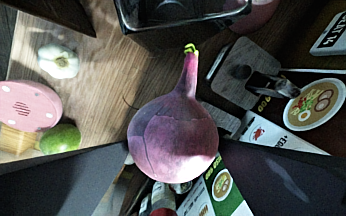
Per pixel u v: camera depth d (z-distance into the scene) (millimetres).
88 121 262
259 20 199
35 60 221
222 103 275
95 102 252
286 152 56
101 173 78
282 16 232
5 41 945
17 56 217
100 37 219
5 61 983
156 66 241
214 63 227
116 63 233
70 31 213
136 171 311
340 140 121
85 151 68
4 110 200
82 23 183
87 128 267
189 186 231
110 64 233
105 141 279
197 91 262
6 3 96
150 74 244
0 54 967
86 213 68
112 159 88
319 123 141
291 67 210
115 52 228
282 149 62
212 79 197
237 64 190
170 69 244
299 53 208
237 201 187
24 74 226
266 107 213
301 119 158
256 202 67
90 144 279
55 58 193
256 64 192
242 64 190
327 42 162
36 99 198
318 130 139
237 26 214
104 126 269
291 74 198
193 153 83
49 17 130
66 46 219
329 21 187
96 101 251
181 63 243
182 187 231
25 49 215
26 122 213
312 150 136
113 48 226
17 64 221
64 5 159
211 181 253
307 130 148
